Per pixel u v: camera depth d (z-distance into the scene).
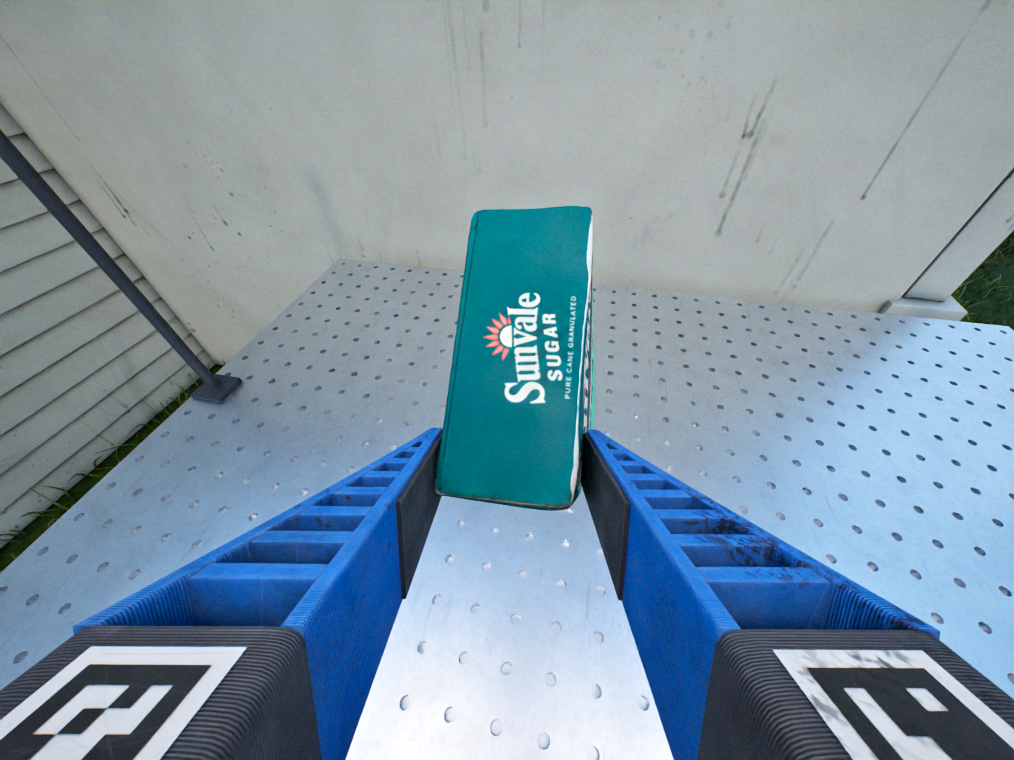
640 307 0.895
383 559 0.068
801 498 0.556
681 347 0.793
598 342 0.806
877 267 0.875
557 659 0.423
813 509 0.544
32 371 1.282
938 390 0.704
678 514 0.069
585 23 0.700
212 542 0.515
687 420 0.658
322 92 0.891
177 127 1.043
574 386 0.100
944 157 0.713
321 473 0.589
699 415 0.666
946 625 0.444
